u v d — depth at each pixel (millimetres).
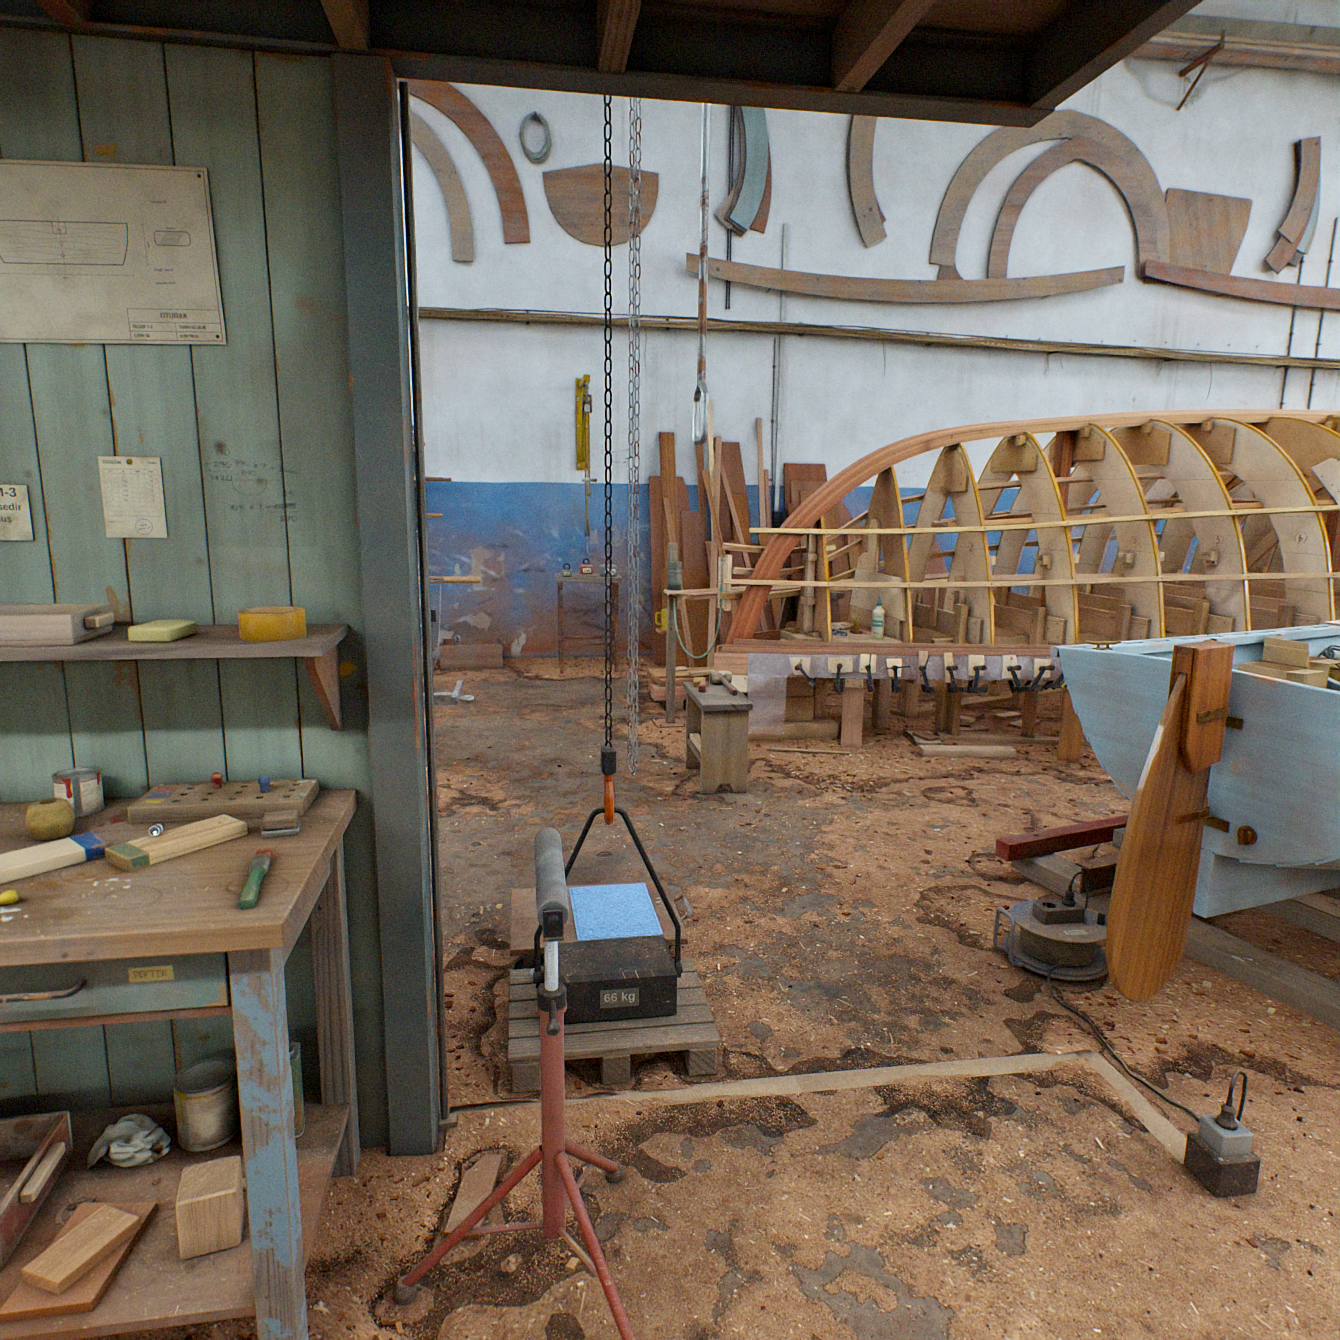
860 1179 1975
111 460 1687
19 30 1546
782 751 5193
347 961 1892
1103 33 1577
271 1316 1448
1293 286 8306
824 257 7701
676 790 4507
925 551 5815
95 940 1255
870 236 7675
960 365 8059
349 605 1804
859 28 1612
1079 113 7790
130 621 1746
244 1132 1383
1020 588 8548
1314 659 3424
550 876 1502
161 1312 1431
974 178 7754
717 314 7651
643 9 1670
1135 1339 1616
